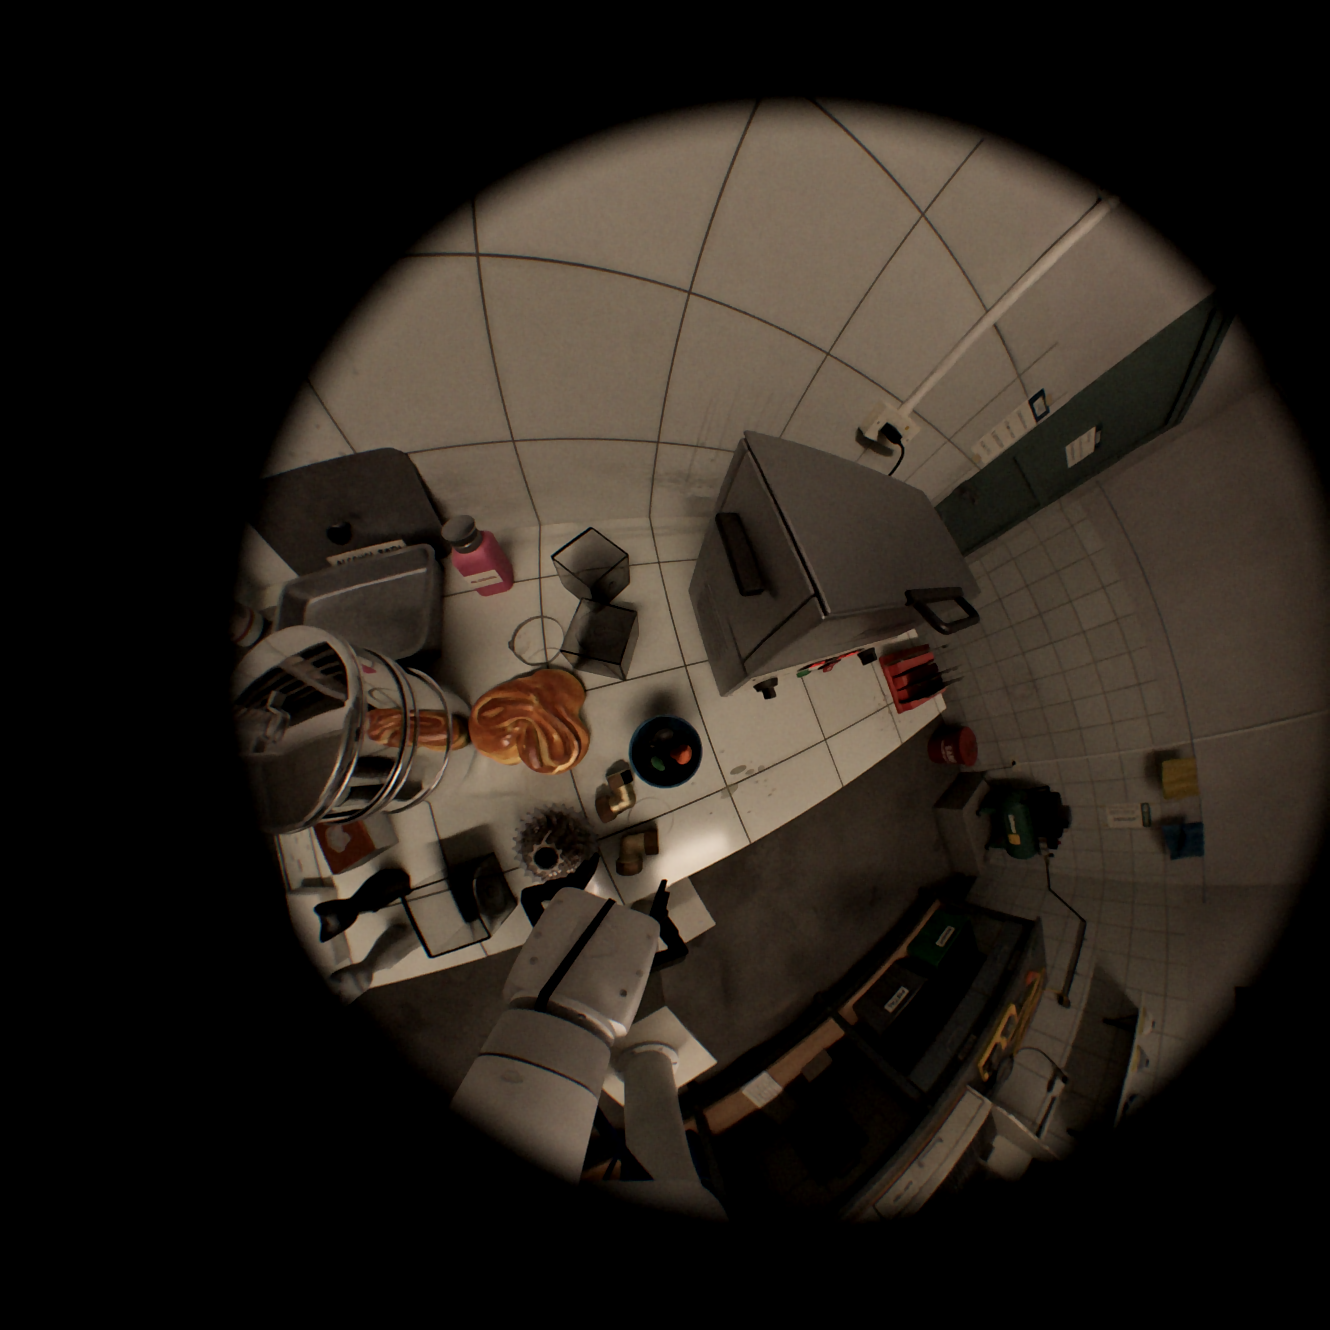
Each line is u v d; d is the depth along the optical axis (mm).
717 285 150
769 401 314
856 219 104
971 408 393
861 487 257
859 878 1286
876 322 222
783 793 416
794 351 247
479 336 94
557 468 272
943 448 505
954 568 316
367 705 86
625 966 124
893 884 1375
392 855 124
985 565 1556
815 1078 561
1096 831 1146
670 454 343
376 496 126
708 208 80
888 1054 618
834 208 93
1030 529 1260
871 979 938
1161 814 820
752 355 239
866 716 555
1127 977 490
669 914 821
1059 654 1291
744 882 1019
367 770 81
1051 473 729
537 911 135
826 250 133
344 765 63
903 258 143
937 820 1695
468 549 203
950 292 180
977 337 233
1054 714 1364
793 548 183
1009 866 1699
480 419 159
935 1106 295
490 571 241
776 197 81
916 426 402
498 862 197
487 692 227
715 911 915
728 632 314
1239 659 500
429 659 207
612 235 77
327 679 63
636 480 360
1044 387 337
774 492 185
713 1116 387
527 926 185
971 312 205
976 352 270
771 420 348
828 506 211
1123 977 504
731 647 316
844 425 394
